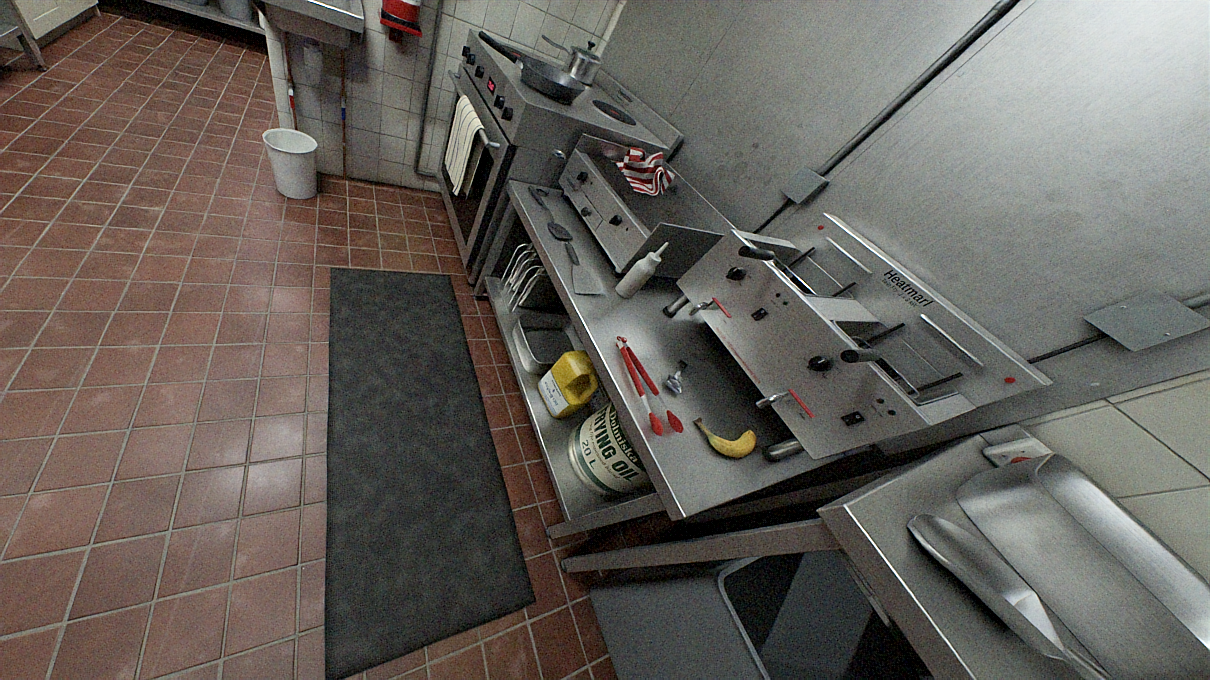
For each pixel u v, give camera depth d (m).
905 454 0.830
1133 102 0.559
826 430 0.682
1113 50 0.573
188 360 1.108
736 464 0.759
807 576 0.852
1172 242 0.535
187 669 0.719
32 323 1.017
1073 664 0.365
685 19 1.334
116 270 1.210
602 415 1.039
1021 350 0.674
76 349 1.015
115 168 1.496
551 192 1.337
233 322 1.240
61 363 0.980
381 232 1.838
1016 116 0.669
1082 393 0.614
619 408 0.779
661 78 1.446
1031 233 0.659
